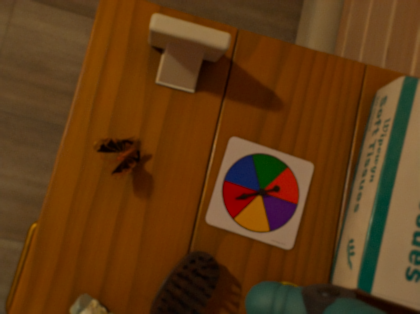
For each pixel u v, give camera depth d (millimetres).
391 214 560
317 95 646
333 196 628
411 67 961
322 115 643
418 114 584
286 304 155
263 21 1590
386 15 1131
